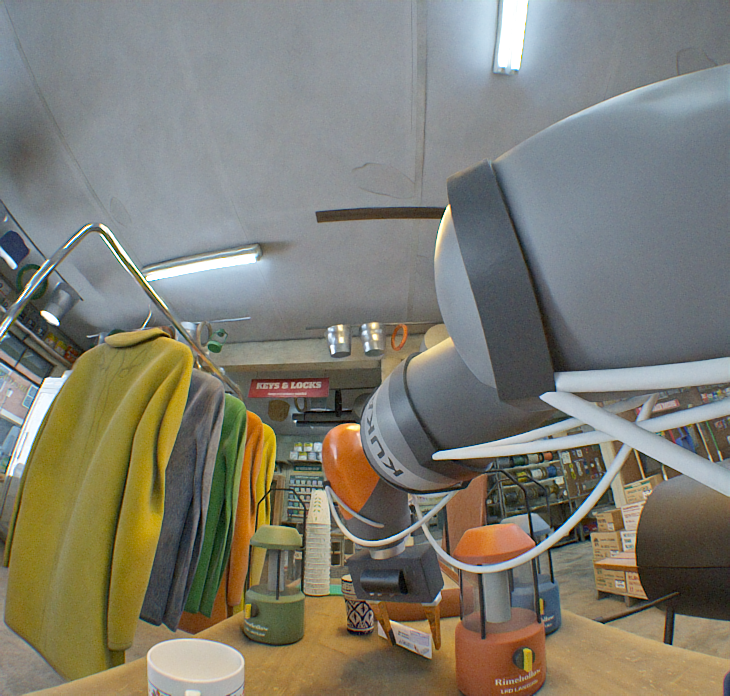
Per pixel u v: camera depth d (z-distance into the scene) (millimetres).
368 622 383
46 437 384
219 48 812
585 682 124
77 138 960
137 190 1401
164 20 602
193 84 941
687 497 343
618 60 692
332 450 389
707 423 1758
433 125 1245
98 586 230
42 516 299
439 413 205
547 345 66
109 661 169
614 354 58
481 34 791
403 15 752
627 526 1273
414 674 227
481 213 73
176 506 458
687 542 279
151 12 541
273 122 1208
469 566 194
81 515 294
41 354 2328
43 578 224
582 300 58
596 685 111
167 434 423
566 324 64
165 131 1125
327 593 627
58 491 347
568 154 54
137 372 507
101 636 182
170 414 438
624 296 50
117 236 1672
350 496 363
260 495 813
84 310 2347
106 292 2165
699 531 263
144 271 1918
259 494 814
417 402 215
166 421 425
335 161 1439
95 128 959
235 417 735
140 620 1048
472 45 847
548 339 70
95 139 1016
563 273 60
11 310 247
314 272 2179
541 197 61
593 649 176
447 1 671
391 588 308
